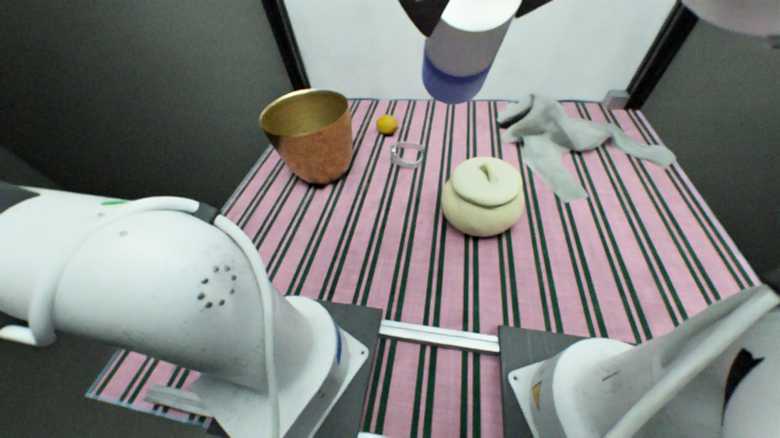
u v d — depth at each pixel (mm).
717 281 396
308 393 261
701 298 383
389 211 535
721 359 126
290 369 247
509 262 444
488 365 353
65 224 130
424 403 333
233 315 163
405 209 535
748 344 112
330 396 301
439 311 403
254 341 190
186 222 145
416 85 772
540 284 416
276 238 515
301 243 503
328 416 310
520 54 667
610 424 202
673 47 569
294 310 254
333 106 578
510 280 425
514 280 424
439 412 326
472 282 428
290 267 472
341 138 505
